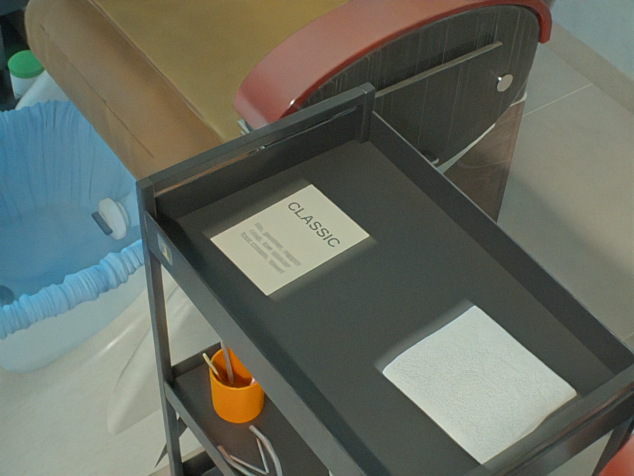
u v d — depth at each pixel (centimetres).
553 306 118.4
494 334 115.7
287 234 125.6
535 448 97.9
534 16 159.4
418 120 156.1
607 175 247.3
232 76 166.4
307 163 133.8
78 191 204.7
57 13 178.9
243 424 144.3
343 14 144.8
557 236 233.6
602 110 262.9
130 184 193.3
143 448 186.1
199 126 161.1
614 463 107.8
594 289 223.8
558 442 102.3
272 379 108.6
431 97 154.2
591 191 243.4
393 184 132.0
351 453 106.4
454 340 114.9
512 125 201.5
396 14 144.3
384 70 146.4
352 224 127.1
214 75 166.5
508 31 157.7
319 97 142.0
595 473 122.8
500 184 214.2
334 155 135.0
